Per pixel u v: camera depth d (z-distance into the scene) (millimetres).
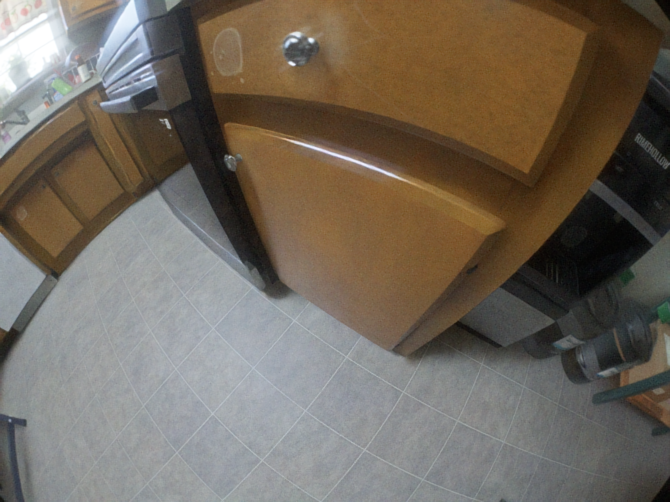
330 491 437
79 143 766
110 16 594
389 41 119
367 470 477
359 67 148
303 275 562
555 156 111
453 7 77
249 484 441
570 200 120
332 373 679
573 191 114
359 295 444
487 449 458
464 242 207
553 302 399
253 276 711
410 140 191
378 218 265
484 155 141
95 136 796
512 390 568
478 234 190
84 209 957
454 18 82
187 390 622
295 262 533
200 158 373
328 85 177
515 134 113
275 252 573
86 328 717
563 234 381
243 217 550
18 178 451
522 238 176
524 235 172
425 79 127
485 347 686
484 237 187
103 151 886
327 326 780
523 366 613
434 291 290
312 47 148
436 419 558
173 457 461
